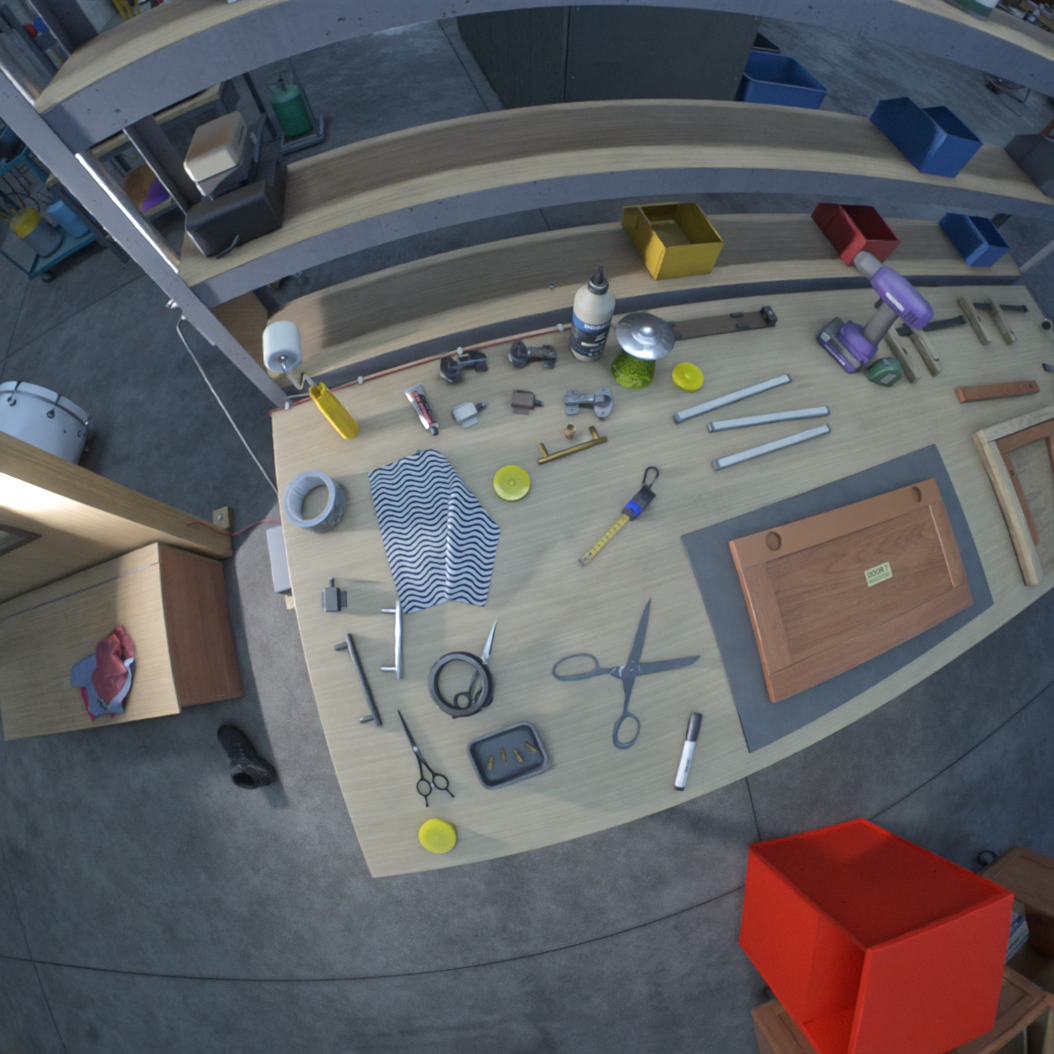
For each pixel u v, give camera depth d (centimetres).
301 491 76.9
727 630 73.2
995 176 63.8
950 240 98.1
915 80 292.5
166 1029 110.5
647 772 68.4
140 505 114.0
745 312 88.1
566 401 81.1
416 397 81.4
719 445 81.3
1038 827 131.3
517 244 90.0
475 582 74.9
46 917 119.3
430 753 69.1
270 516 168.8
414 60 257.7
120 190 39.7
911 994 62.6
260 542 166.4
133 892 128.1
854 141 61.4
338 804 143.9
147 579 122.6
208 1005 116.5
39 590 120.6
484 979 127.0
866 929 77.0
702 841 140.9
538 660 72.7
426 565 75.7
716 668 72.2
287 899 133.1
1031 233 232.1
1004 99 313.8
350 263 198.6
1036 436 80.0
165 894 129.4
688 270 86.3
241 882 133.7
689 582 75.6
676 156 56.4
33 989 107.0
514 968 128.5
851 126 63.0
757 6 31.0
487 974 127.7
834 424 82.8
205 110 149.5
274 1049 112.9
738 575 75.1
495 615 74.4
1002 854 119.2
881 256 88.4
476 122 58.3
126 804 138.4
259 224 50.1
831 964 85.5
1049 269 221.7
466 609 74.6
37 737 142.4
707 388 84.0
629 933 132.1
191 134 170.4
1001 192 62.1
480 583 75.1
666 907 134.6
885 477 79.8
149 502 118.8
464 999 124.4
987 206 65.6
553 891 137.0
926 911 75.6
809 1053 81.4
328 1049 114.8
